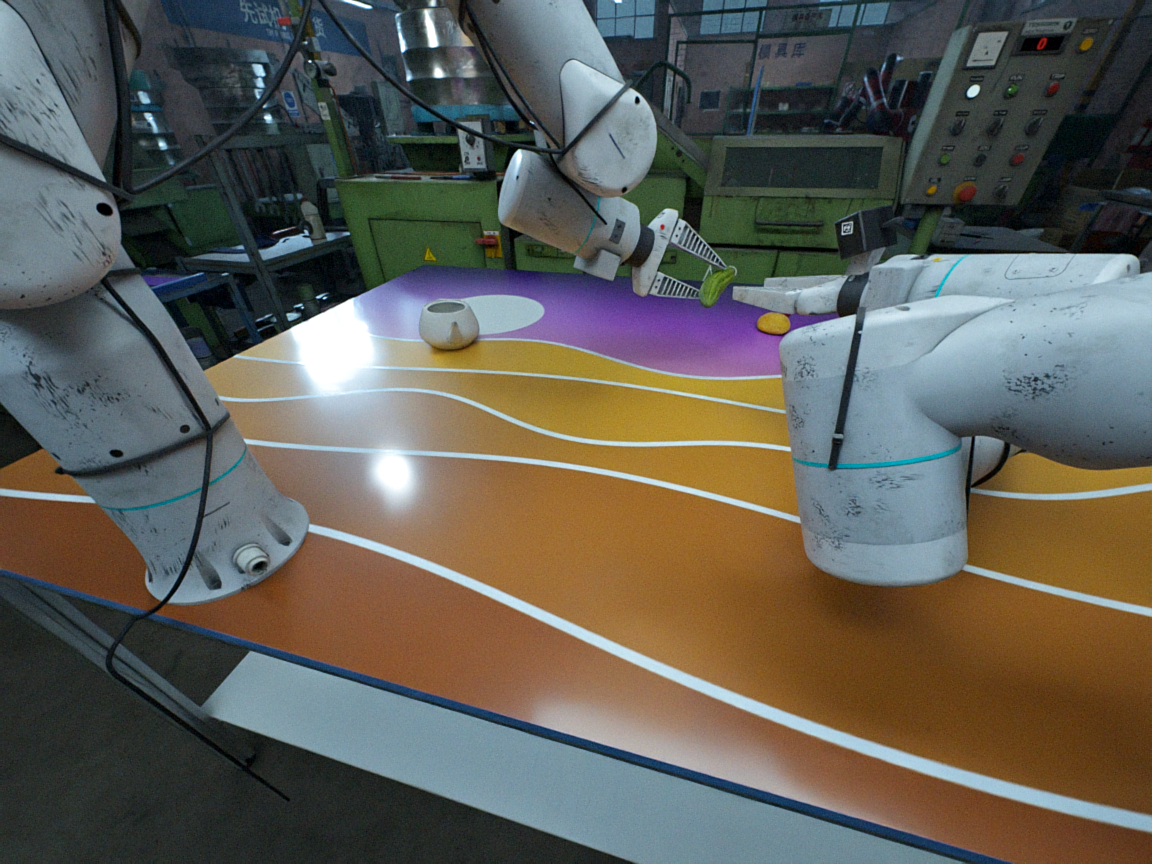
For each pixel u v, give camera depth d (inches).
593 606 17.23
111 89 10.22
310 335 40.15
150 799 40.10
